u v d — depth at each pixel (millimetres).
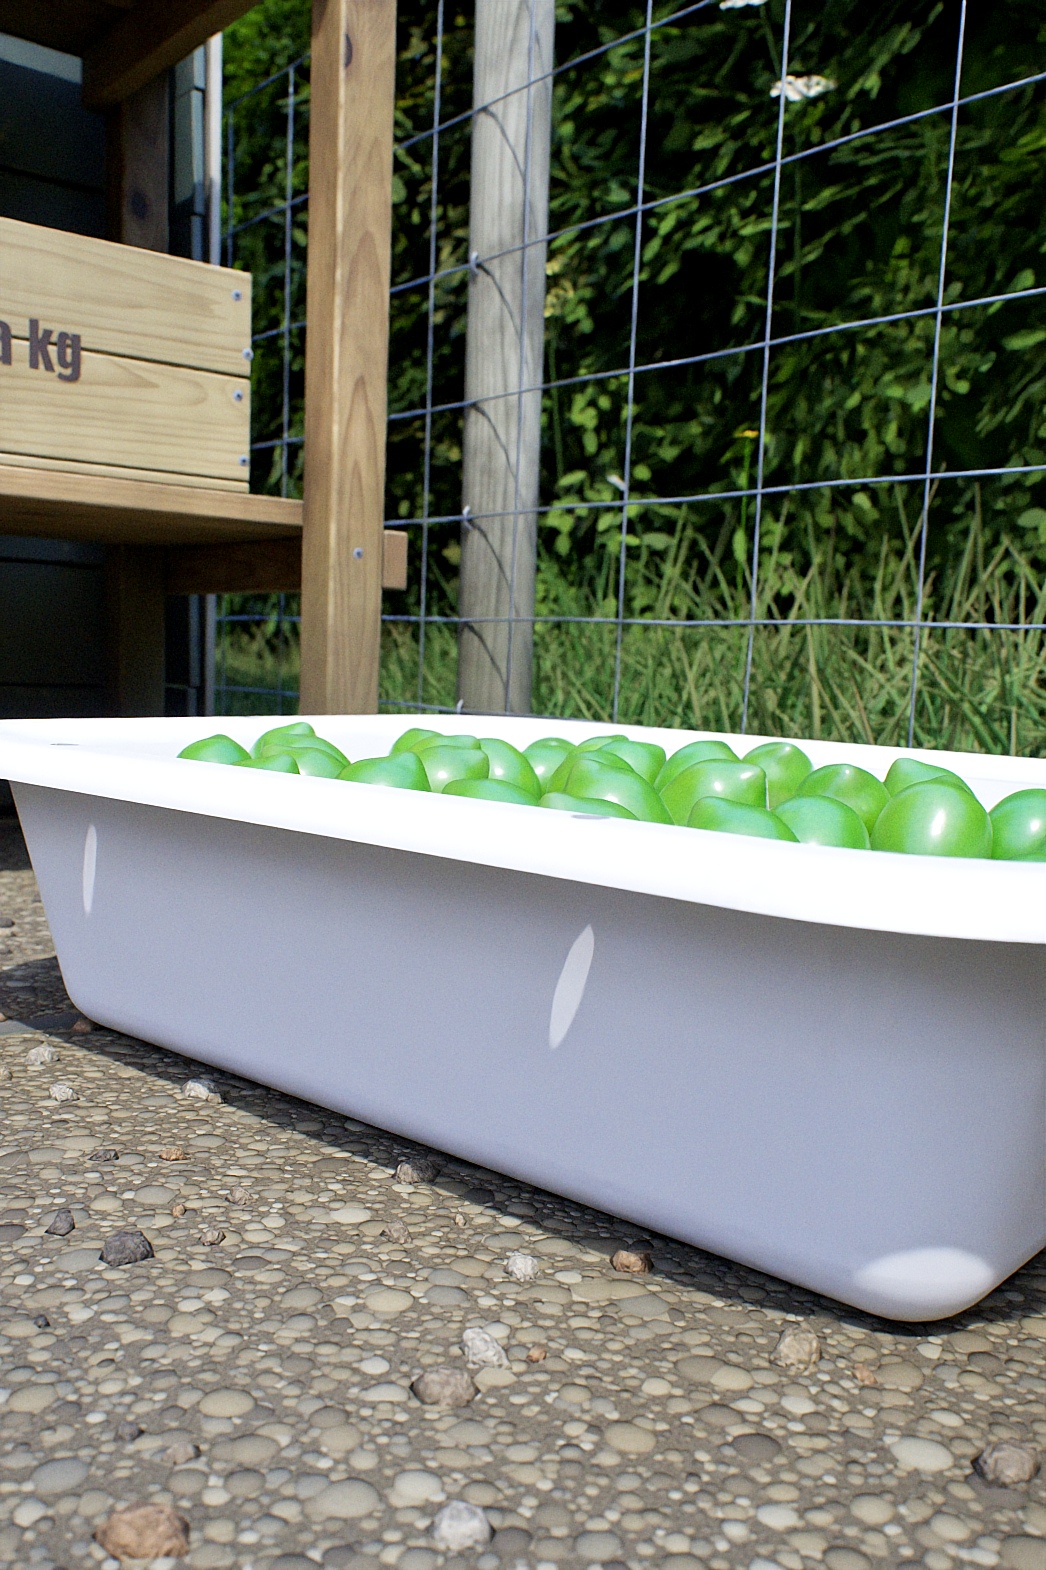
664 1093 410
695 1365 370
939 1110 357
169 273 973
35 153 1311
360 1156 511
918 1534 303
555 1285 413
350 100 990
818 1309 405
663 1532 300
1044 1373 375
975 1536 304
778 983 369
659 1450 330
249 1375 357
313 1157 508
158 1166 494
